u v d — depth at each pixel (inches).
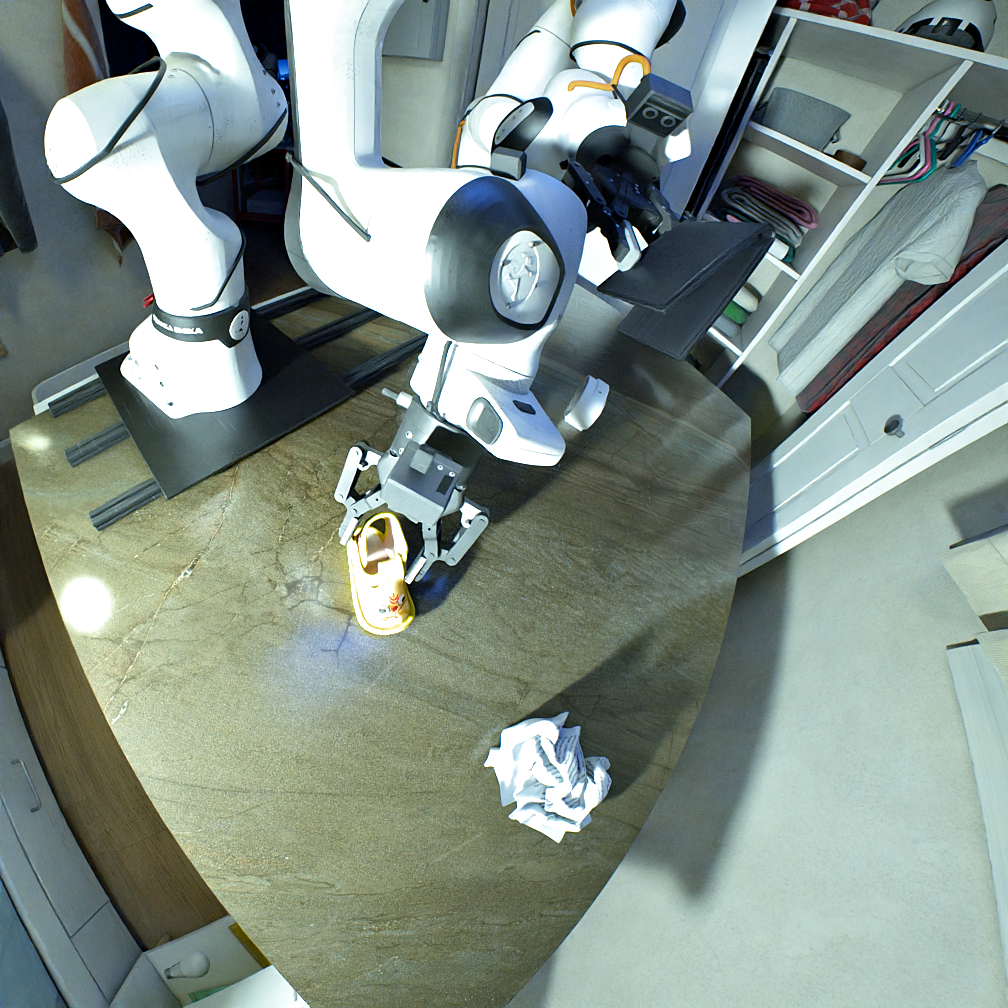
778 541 16.56
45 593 42.29
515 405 8.61
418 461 9.00
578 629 12.94
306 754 11.14
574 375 23.31
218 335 16.95
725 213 24.59
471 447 10.21
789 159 16.02
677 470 17.69
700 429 19.85
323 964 5.98
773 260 19.79
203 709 12.21
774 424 30.81
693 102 15.53
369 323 26.58
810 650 10.80
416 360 23.98
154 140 9.50
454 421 10.26
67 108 8.04
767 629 16.38
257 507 17.62
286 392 20.77
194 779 10.57
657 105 5.57
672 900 7.20
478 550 15.79
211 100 9.92
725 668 18.63
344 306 28.01
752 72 12.53
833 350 14.81
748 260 4.33
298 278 87.71
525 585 14.54
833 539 13.47
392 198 6.59
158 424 19.54
